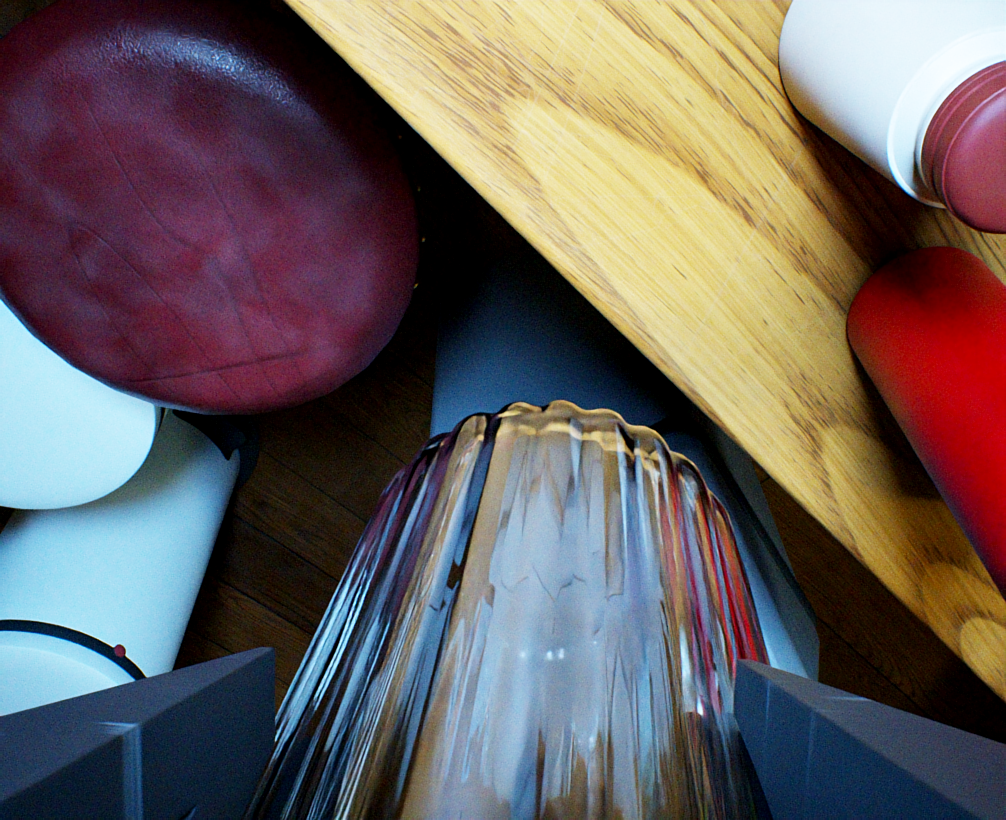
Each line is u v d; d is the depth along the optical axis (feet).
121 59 1.989
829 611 6.678
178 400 2.508
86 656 3.958
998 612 1.531
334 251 2.247
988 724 7.473
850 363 1.244
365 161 2.153
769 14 0.987
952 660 7.008
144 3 1.984
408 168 2.299
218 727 0.272
